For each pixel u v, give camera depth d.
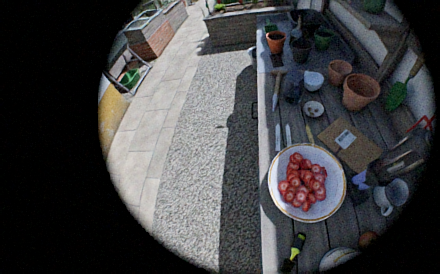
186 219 1.130
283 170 0.485
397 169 0.246
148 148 1.555
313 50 0.907
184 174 1.364
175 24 3.375
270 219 0.424
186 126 1.692
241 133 1.582
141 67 2.589
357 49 0.767
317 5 1.324
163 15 2.834
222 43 2.648
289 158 0.476
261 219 0.425
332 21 1.013
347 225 0.392
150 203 1.208
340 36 0.885
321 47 0.876
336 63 0.702
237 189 1.259
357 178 0.390
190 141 1.572
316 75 0.700
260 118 0.642
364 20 0.426
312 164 0.495
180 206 1.193
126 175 1.372
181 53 2.697
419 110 0.454
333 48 0.908
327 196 0.425
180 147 1.537
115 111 1.748
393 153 0.245
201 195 1.244
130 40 2.334
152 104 1.959
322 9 1.108
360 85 0.615
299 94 0.628
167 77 2.290
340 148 0.531
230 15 2.228
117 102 1.791
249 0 2.836
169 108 1.888
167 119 1.778
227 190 1.259
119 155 1.519
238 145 1.504
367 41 0.713
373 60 0.667
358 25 0.764
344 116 0.614
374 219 0.388
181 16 3.641
